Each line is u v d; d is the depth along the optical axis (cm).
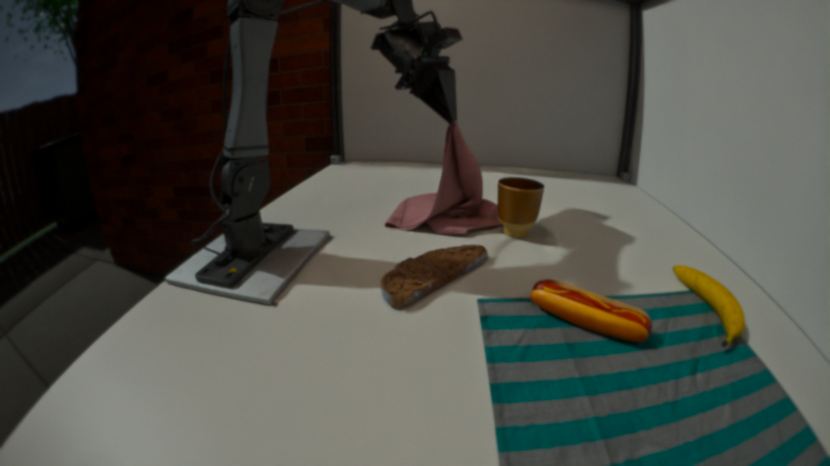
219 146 141.7
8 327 90.9
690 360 26.6
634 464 17.7
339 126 101.0
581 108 92.2
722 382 22.7
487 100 95.4
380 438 22.0
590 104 91.3
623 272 44.2
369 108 100.5
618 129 92.9
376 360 29.9
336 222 60.3
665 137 71.5
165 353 26.8
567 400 24.8
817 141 23.4
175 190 155.0
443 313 36.8
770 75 31.2
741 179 43.3
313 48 119.9
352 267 45.7
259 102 38.2
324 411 24.0
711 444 17.0
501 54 89.0
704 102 52.8
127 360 24.3
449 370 28.9
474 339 32.8
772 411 17.1
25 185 202.2
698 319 32.5
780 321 28.6
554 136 97.2
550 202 72.2
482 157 103.1
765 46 30.4
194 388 23.7
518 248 51.5
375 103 99.7
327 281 42.3
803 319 25.6
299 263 44.3
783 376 20.3
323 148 138.1
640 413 22.1
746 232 41.9
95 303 144.5
